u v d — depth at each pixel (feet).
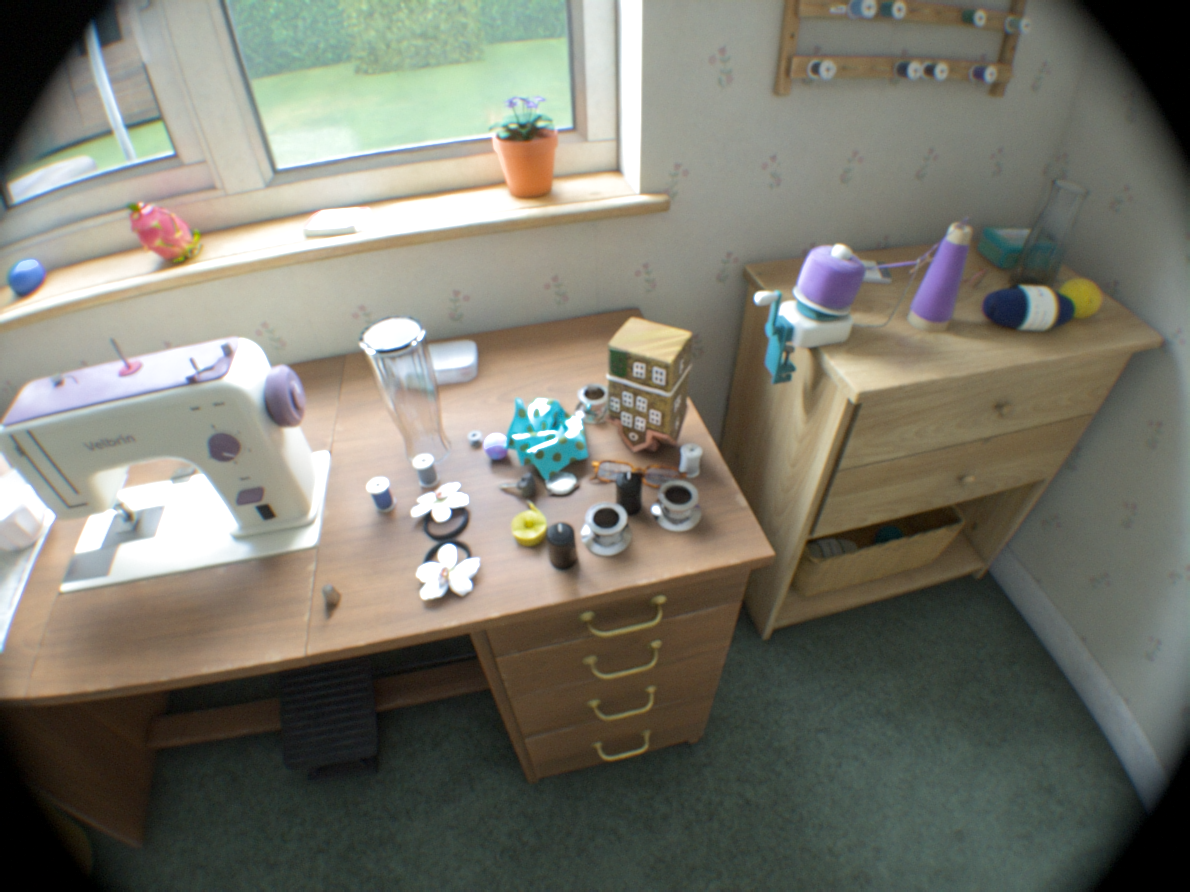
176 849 3.493
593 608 2.362
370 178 3.229
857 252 3.718
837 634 4.601
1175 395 3.082
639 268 3.545
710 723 4.142
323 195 3.225
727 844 3.560
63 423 1.863
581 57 3.083
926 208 3.693
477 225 3.026
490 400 3.033
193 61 2.582
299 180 3.154
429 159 3.266
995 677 4.241
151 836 3.536
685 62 2.792
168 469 2.738
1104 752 3.713
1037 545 4.417
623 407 2.548
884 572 4.647
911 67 2.783
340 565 2.305
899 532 4.744
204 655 2.018
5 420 1.836
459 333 3.564
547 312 3.606
